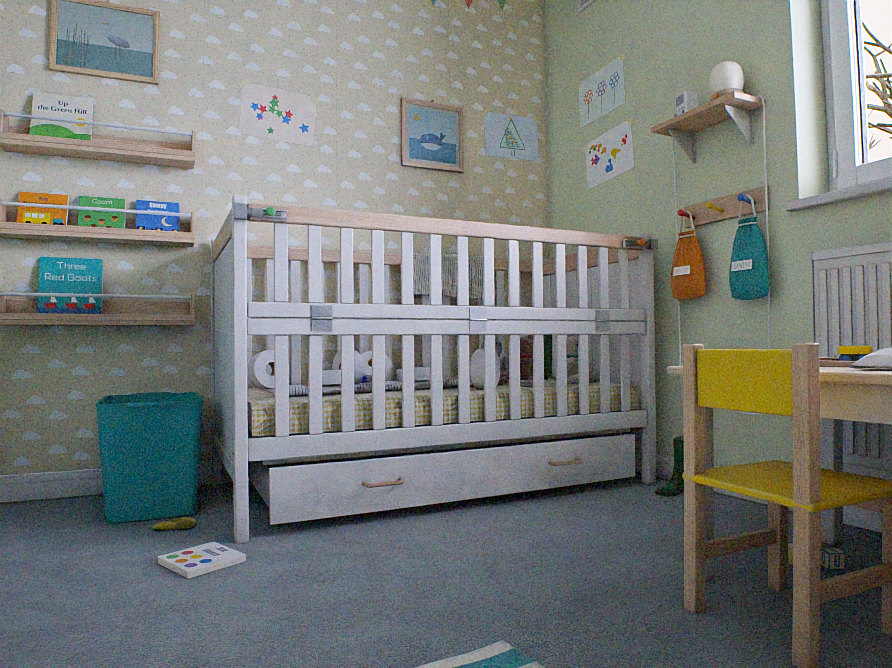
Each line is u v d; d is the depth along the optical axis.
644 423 2.215
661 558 1.453
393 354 2.624
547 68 2.994
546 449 2.031
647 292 2.221
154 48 2.221
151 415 1.801
